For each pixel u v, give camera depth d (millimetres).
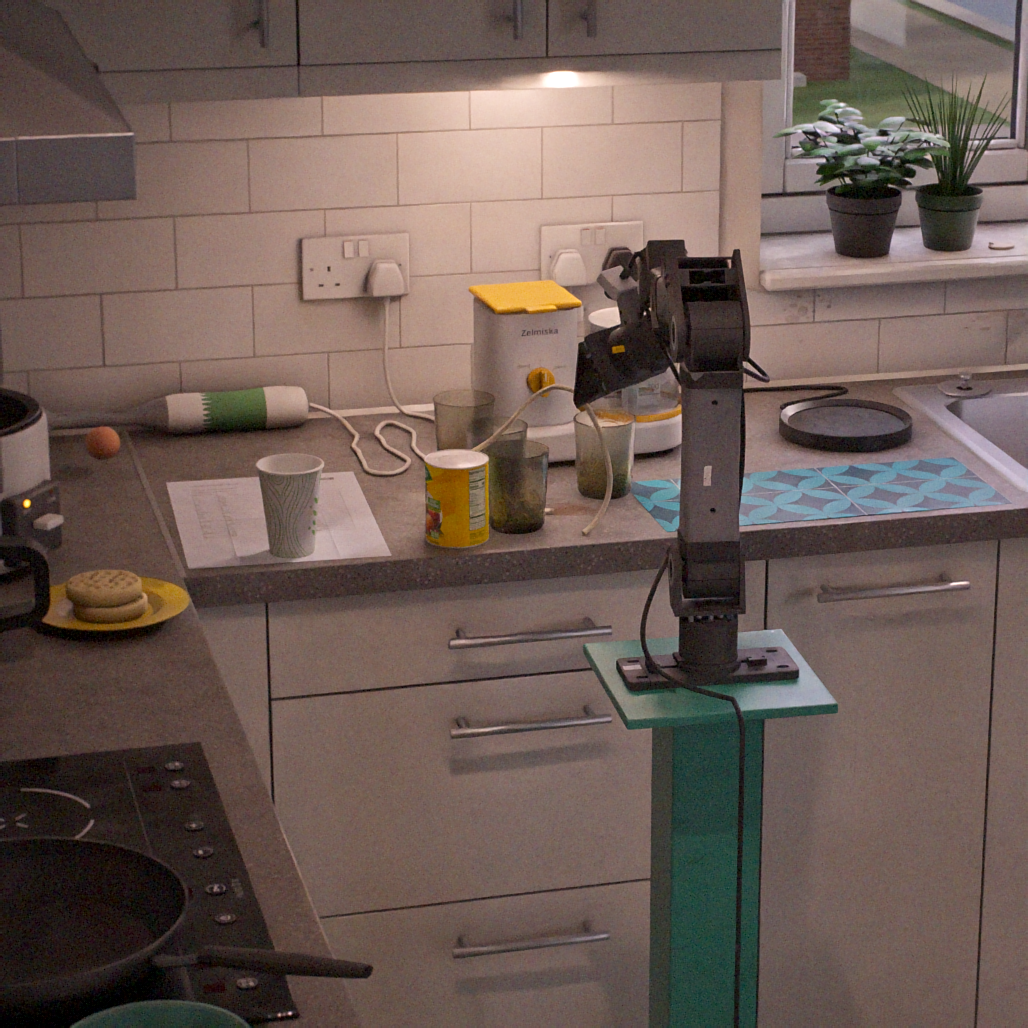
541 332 3805
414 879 3645
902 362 4291
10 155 2132
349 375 4045
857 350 4263
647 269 3438
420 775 3605
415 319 4049
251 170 3919
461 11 3622
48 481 3414
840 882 3831
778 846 3787
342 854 3605
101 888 2586
